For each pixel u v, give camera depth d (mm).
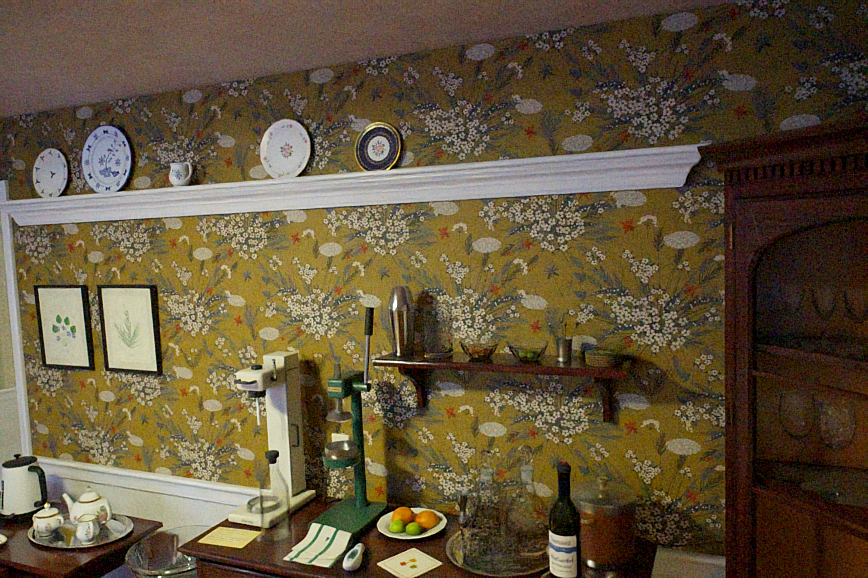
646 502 1862
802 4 1607
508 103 1918
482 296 2002
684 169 1714
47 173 2691
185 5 1544
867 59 1565
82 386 2735
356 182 2068
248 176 2307
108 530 2433
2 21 1606
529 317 1950
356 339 2192
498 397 2011
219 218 2374
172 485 2561
